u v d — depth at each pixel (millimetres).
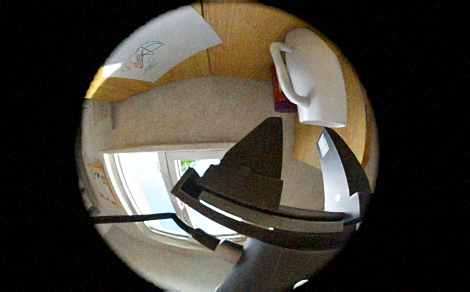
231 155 56
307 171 450
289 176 440
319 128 228
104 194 378
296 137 363
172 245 569
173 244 578
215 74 267
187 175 50
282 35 69
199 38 97
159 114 322
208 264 570
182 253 631
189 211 587
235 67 226
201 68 221
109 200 397
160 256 503
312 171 456
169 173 486
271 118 80
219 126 357
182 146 314
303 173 449
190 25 56
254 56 164
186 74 241
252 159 51
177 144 315
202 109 337
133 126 316
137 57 80
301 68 77
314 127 252
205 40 106
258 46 123
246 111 351
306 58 59
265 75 257
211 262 603
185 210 556
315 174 467
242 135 372
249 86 327
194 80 304
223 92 327
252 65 208
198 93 320
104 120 220
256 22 53
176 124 340
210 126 354
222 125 357
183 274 362
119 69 74
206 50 142
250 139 63
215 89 322
